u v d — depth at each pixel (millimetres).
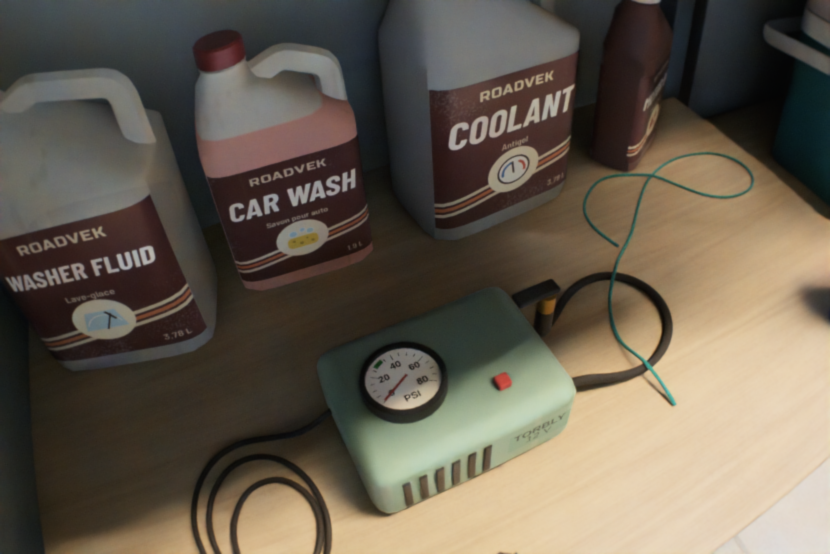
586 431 470
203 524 429
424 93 506
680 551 394
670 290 564
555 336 536
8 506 442
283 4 560
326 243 574
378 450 393
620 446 458
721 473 433
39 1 442
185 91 573
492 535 417
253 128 471
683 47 747
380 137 719
